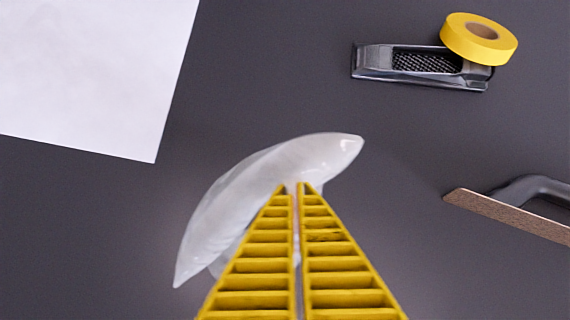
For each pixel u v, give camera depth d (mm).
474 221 442
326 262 159
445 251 432
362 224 433
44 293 395
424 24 499
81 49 460
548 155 468
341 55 481
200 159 439
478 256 433
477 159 460
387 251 428
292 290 145
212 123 450
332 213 184
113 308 396
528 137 471
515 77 490
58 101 443
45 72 450
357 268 161
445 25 462
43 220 412
